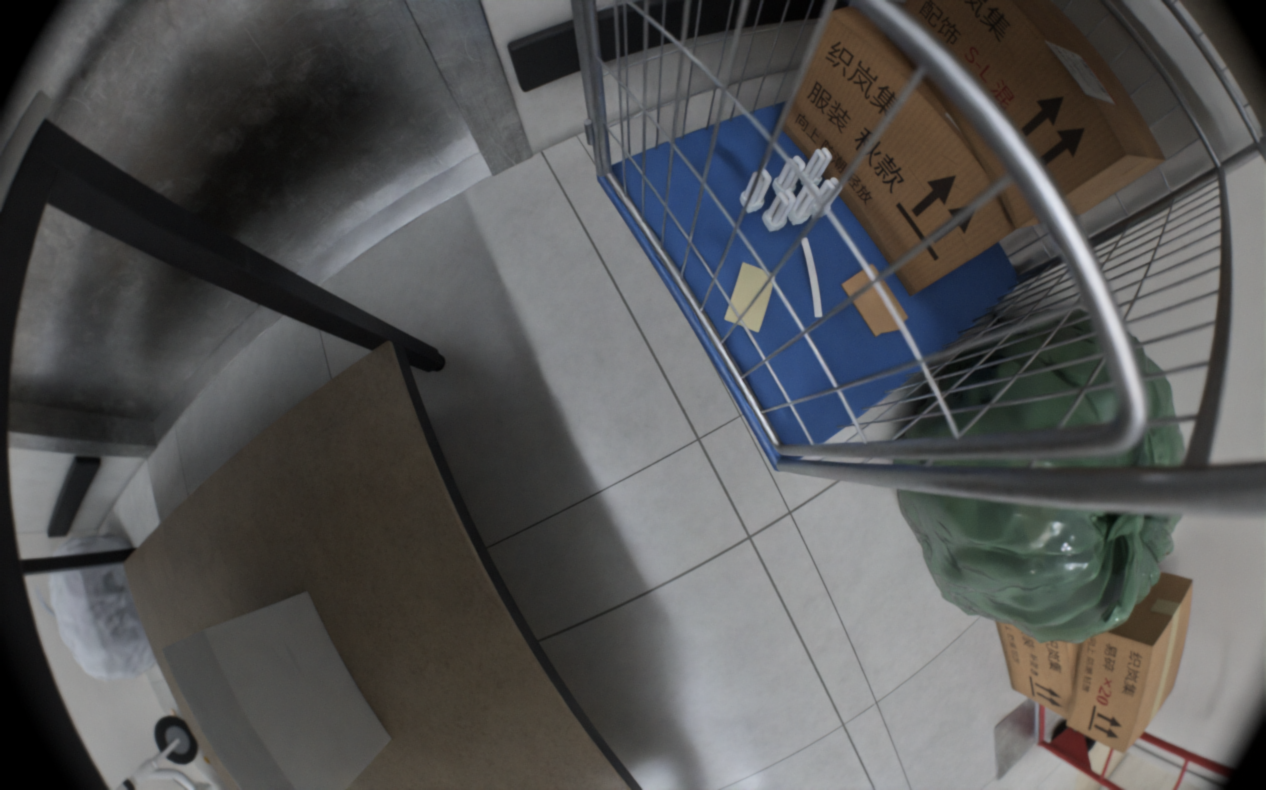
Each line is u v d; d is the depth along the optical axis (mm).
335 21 379
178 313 611
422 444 567
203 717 258
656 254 674
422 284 843
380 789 468
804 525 780
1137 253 383
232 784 414
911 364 236
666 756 704
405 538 547
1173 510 68
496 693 515
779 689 729
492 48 548
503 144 798
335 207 756
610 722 717
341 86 503
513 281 843
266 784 249
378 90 564
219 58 278
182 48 207
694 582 764
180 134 321
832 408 642
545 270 847
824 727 711
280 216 660
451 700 510
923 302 670
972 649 730
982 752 671
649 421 806
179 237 194
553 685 528
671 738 712
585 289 842
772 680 732
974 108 103
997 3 221
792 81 938
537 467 792
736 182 696
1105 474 110
